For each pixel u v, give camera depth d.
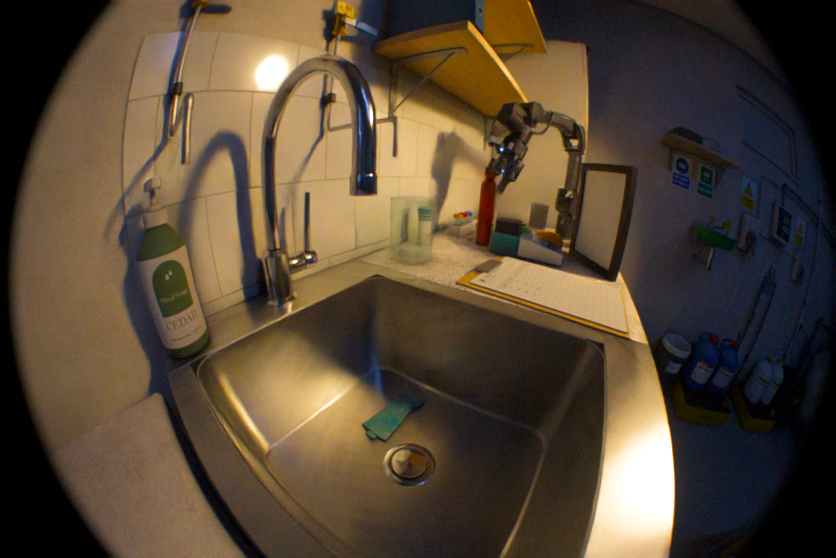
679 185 0.971
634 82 0.906
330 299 0.397
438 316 0.433
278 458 0.301
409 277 0.478
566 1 0.859
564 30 0.990
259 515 0.098
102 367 0.135
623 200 0.458
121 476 0.059
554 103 0.898
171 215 0.222
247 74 0.240
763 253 0.614
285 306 0.352
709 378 0.914
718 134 0.660
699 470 0.533
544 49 0.754
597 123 1.156
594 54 0.969
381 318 0.497
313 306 0.369
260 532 0.087
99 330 0.136
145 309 0.208
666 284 1.184
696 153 0.795
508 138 0.636
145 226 0.162
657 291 1.232
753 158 0.501
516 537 0.205
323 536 0.126
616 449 0.152
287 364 0.340
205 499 0.102
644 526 0.076
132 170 0.151
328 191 0.452
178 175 0.215
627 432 0.165
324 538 0.118
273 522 0.097
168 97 0.156
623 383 0.225
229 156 0.273
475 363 0.418
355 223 0.536
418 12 0.344
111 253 0.150
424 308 0.444
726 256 0.856
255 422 0.293
